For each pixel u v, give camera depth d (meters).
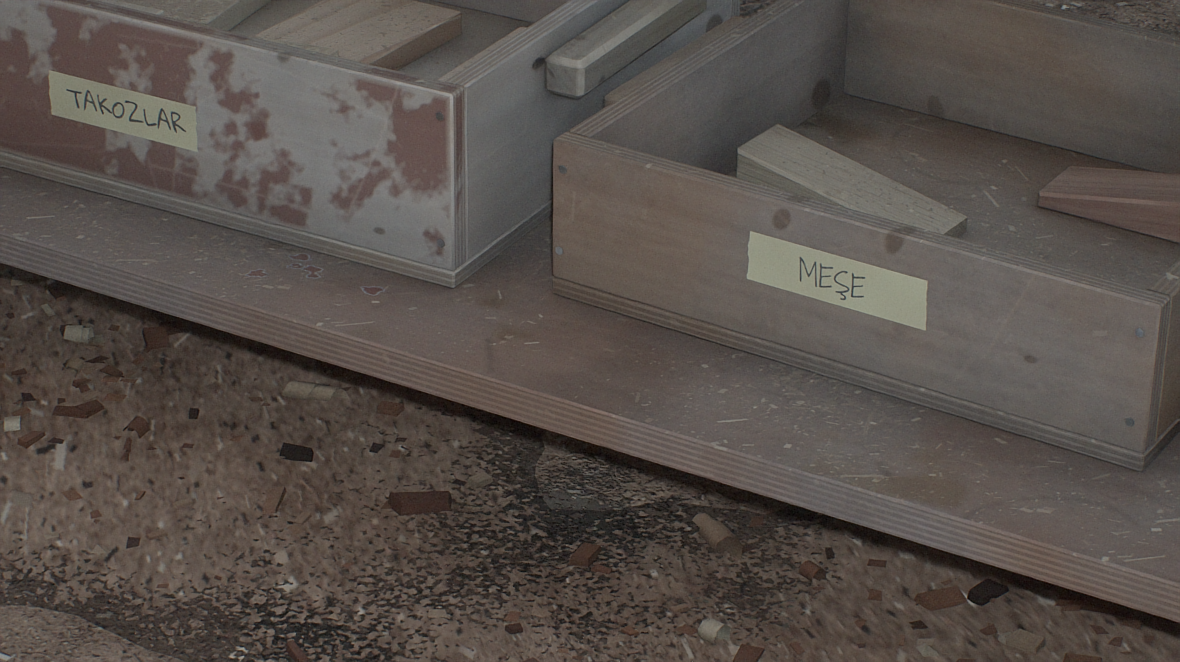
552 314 1.416
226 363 1.744
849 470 1.292
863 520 1.284
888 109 1.608
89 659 1.495
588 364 1.373
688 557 1.577
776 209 1.343
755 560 1.577
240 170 1.473
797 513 1.624
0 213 1.506
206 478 1.632
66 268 1.473
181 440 1.660
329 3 1.695
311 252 1.471
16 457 1.632
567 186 1.403
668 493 1.641
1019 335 1.299
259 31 1.695
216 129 1.470
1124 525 1.255
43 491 1.610
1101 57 1.531
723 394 1.350
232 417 1.688
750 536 1.603
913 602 1.536
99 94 1.498
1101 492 1.278
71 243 1.477
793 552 1.583
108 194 1.523
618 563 1.578
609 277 1.411
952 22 1.570
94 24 1.481
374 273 1.451
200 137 1.477
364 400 1.715
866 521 1.283
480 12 1.723
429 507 1.612
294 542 1.581
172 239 1.482
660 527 1.605
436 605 1.541
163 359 1.746
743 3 2.273
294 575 1.556
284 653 1.502
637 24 1.498
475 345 1.388
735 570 1.568
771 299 1.364
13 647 1.504
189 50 1.458
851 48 1.611
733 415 1.333
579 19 1.485
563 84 1.460
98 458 1.634
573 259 1.418
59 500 1.605
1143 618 1.505
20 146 1.540
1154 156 1.536
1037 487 1.281
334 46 1.640
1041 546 1.242
